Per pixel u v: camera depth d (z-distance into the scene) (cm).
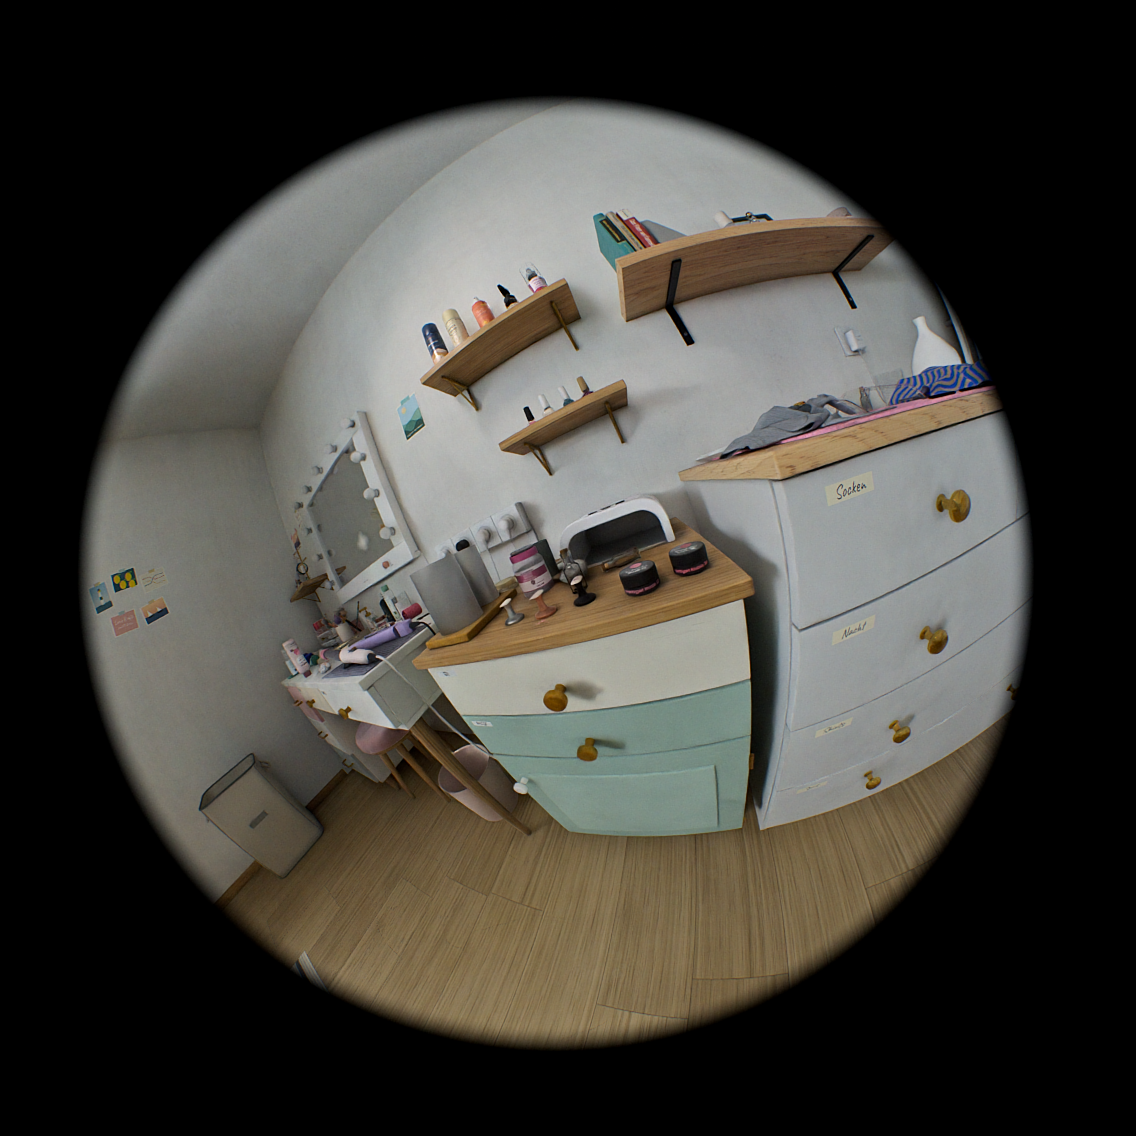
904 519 12.0
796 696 21.4
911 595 13.3
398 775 81.7
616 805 38.8
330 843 58.9
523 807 71.3
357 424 71.7
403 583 95.6
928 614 12.5
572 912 33.3
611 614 25.3
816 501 15.4
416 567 90.2
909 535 12.1
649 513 53.3
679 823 37.1
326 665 57.6
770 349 37.4
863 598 15.9
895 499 12.0
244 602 89.2
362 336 62.9
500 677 33.4
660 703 27.6
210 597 70.6
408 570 92.2
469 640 35.1
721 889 27.0
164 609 45.1
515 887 42.9
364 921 28.2
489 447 66.9
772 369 39.2
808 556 17.1
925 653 13.4
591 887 39.0
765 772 33.8
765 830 34.4
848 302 22.1
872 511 13.4
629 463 58.6
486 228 39.5
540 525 70.8
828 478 14.4
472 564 45.6
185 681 47.7
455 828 67.1
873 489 12.8
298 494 104.0
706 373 45.3
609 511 41.4
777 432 20.3
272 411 92.7
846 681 18.7
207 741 47.4
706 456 42.1
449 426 67.8
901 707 16.1
